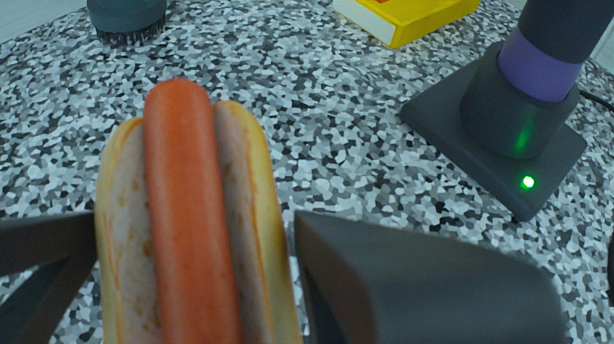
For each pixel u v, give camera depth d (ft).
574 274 0.676
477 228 0.716
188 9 1.025
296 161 0.763
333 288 0.190
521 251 0.696
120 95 0.820
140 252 0.339
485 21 1.154
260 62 0.920
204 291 0.296
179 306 0.291
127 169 0.344
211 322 0.290
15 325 0.249
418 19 0.971
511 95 0.676
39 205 0.650
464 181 0.777
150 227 0.355
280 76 0.898
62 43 0.908
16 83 0.817
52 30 0.937
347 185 0.743
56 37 0.921
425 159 0.799
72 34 0.932
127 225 0.336
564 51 0.599
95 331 0.543
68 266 0.307
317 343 0.253
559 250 0.704
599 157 0.866
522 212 0.714
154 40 0.937
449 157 0.793
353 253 0.176
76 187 0.680
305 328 0.584
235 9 1.042
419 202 0.737
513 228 0.724
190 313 0.289
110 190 0.329
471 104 0.773
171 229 0.308
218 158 0.358
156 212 0.318
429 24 1.028
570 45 0.588
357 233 0.226
